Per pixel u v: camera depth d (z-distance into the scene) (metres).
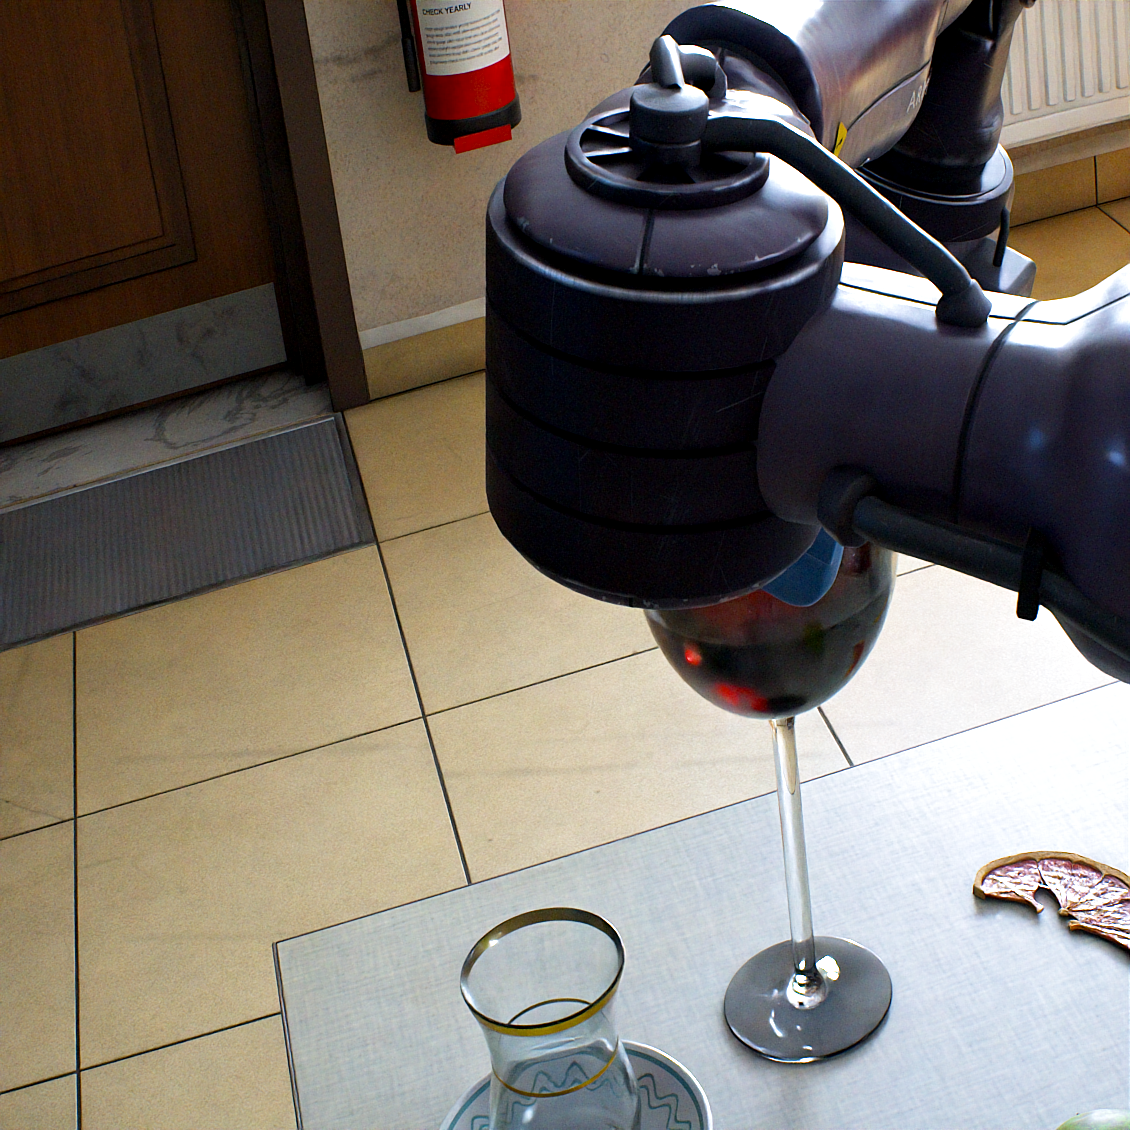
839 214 0.415
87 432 3.619
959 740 1.012
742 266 0.388
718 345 0.389
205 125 3.497
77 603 3.099
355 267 3.432
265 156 3.512
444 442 3.328
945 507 0.393
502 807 2.483
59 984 2.342
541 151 0.418
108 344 3.584
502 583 2.923
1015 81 3.422
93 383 3.601
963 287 0.397
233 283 3.597
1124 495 0.366
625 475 0.399
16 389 3.574
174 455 3.474
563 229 0.394
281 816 2.546
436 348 3.498
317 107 3.318
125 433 3.585
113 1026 2.264
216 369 3.640
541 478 0.409
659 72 0.412
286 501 3.255
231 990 2.283
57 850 2.567
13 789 2.701
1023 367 0.386
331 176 3.361
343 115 3.345
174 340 3.607
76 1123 2.142
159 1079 2.178
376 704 2.721
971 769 0.991
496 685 2.708
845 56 0.523
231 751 2.688
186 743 2.722
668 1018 0.885
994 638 2.592
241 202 3.554
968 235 0.691
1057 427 0.378
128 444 3.544
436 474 3.240
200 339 3.616
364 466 3.308
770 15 0.507
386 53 3.326
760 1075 0.846
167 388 3.632
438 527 3.094
